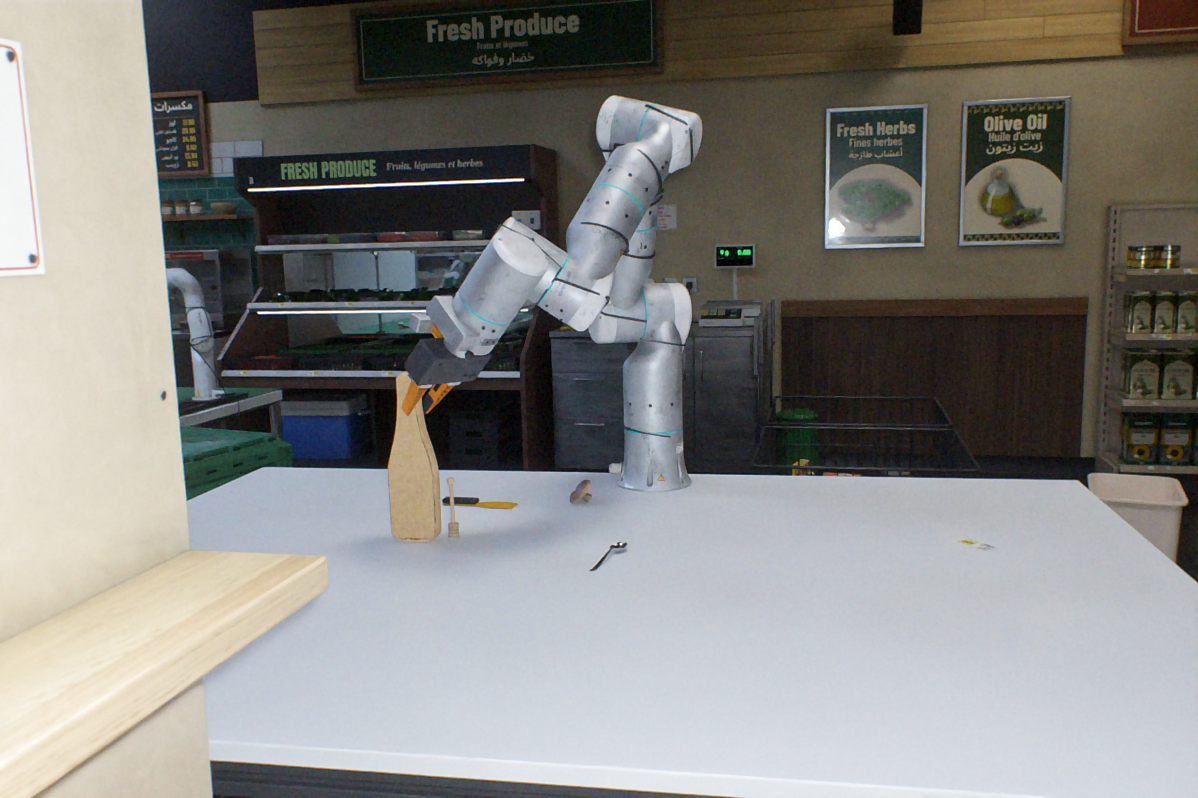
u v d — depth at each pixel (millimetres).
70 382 721
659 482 2154
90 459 741
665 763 1041
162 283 819
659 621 1425
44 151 695
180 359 6449
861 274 6087
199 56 6765
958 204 5911
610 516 1969
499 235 1604
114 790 770
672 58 6107
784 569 1633
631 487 2167
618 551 1733
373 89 6503
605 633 1387
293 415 6335
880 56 5862
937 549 1716
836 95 5959
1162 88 5596
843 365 6183
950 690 1190
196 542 1864
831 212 6061
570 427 5975
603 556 1693
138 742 796
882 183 5975
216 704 1201
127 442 780
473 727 1128
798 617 1427
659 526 1893
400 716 1159
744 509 1996
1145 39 5538
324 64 6574
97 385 747
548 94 6315
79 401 730
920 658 1281
